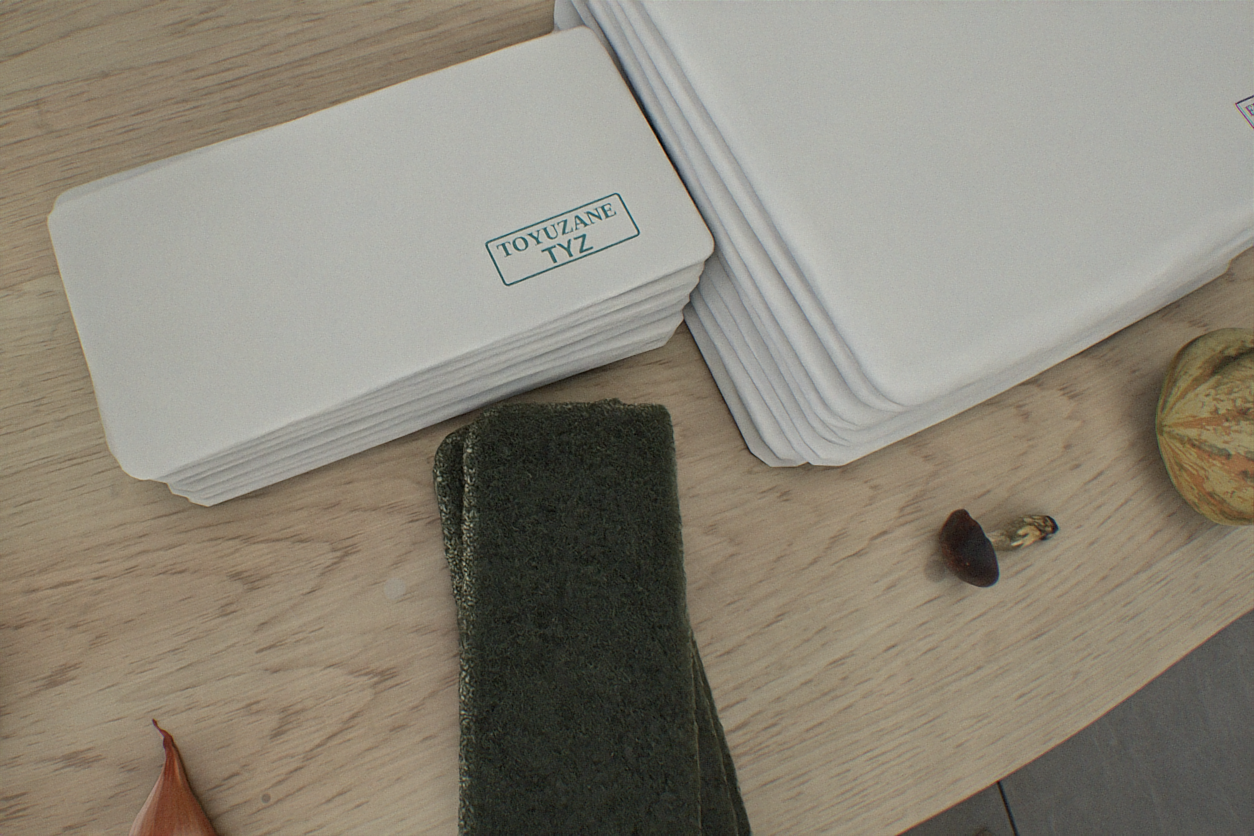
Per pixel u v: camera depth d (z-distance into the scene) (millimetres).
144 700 388
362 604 403
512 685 353
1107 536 419
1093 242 323
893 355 307
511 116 386
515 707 350
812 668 398
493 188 374
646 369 444
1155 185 333
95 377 343
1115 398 444
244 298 354
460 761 345
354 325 351
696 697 361
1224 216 332
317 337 349
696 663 366
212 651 395
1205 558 415
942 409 389
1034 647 401
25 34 507
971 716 391
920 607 407
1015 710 392
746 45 347
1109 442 436
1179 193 332
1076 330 319
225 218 367
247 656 395
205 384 342
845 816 377
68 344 443
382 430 405
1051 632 404
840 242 319
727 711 391
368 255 362
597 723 350
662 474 385
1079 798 1068
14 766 376
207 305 353
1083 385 446
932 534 419
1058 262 320
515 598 364
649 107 392
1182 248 326
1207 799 1061
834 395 334
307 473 423
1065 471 430
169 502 417
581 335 396
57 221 366
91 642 396
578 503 377
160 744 382
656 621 362
